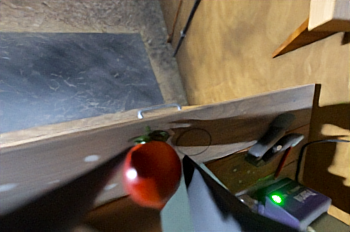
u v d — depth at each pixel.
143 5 0.782
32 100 0.698
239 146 0.177
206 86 0.647
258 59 0.328
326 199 0.190
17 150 0.086
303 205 0.184
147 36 0.834
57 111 0.753
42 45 0.658
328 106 0.235
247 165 0.196
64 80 0.728
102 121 0.862
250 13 0.302
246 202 0.192
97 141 0.104
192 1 0.488
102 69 0.784
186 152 0.143
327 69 0.217
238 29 0.348
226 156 0.174
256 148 0.173
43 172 0.095
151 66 0.888
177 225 0.086
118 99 0.862
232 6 0.338
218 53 0.464
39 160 0.093
